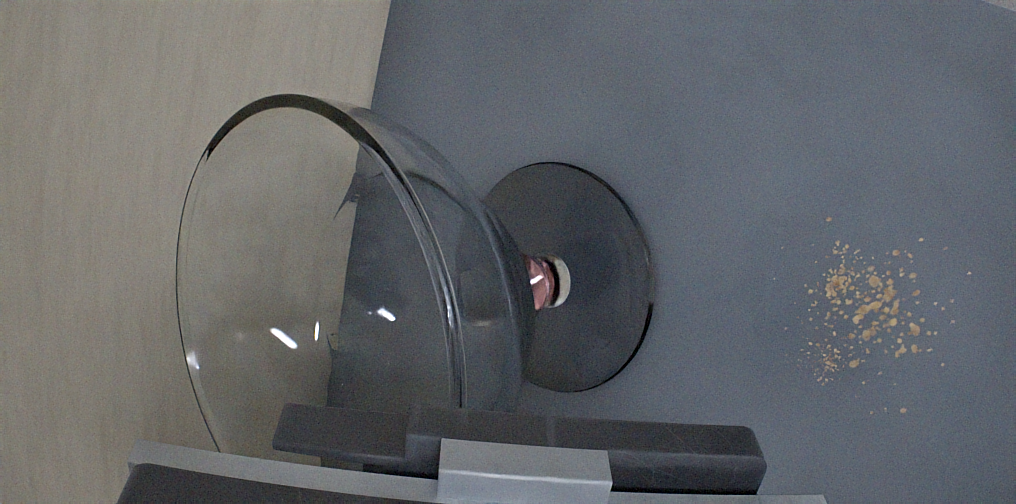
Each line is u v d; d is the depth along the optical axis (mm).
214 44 296
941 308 218
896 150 222
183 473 97
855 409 239
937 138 213
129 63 270
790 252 248
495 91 318
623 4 276
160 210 304
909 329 225
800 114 241
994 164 202
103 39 257
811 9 233
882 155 225
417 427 107
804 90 239
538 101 305
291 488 98
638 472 109
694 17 260
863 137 228
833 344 242
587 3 286
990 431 209
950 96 208
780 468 257
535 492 102
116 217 289
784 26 240
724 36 254
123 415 320
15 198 250
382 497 100
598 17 284
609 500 105
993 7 195
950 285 215
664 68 270
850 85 229
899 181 222
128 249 298
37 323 273
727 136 258
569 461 104
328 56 343
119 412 318
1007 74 196
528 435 108
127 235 295
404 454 108
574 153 298
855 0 223
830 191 237
